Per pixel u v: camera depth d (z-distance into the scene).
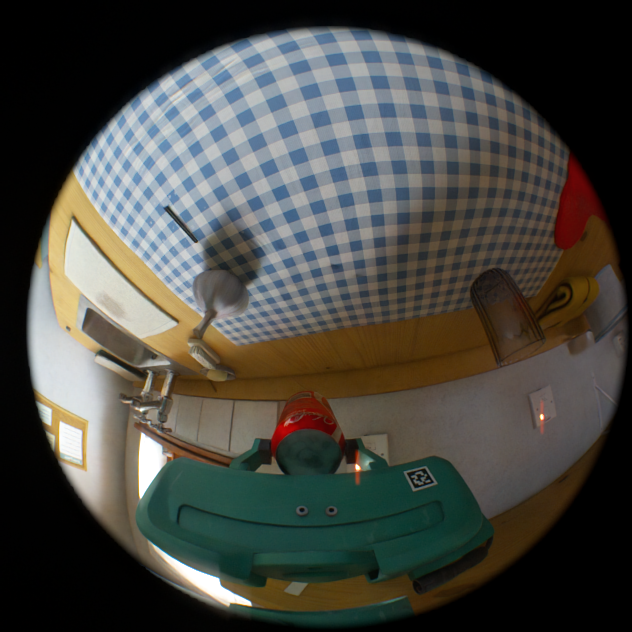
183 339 0.296
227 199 0.109
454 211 0.114
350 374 0.410
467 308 0.224
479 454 0.244
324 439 0.123
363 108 0.058
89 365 0.412
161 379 0.606
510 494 0.154
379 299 0.214
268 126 0.067
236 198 0.110
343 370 0.417
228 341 0.300
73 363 0.306
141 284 0.168
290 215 0.128
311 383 0.424
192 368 0.440
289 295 0.207
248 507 0.062
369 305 0.223
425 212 0.120
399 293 0.204
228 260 0.159
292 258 0.164
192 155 0.071
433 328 0.271
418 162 0.086
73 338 0.323
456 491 0.065
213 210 0.114
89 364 0.413
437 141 0.069
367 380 0.391
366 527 0.056
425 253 0.155
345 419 0.379
